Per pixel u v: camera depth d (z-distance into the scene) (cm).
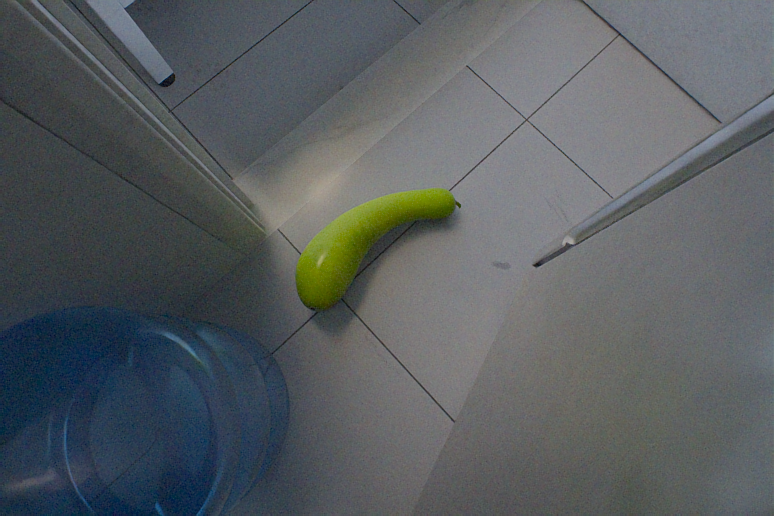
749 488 15.7
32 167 34.5
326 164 82.0
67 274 47.0
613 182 81.1
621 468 23.2
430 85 85.5
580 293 43.0
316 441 71.5
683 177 37.4
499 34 88.0
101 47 37.9
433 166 81.8
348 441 71.5
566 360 37.9
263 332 75.3
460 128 83.5
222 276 77.4
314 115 84.2
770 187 23.0
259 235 76.5
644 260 33.0
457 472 52.7
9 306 44.2
